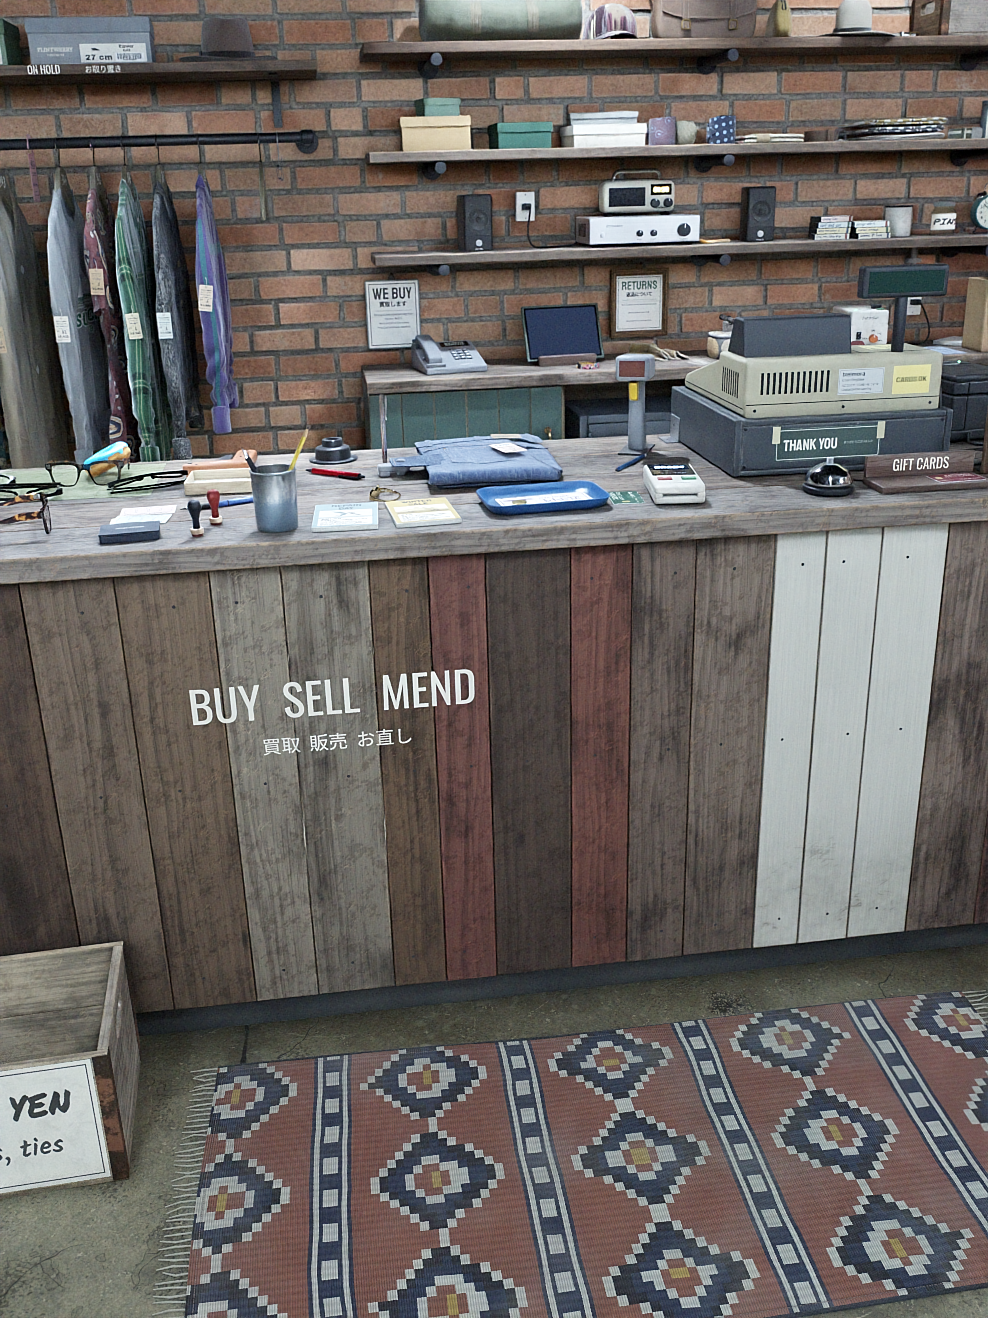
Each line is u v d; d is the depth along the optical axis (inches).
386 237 148.96
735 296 157.50
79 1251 69.91
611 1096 80.40
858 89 150.61
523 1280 67.06
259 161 131.35
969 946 95.26
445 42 133.33
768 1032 86.00
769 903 89.88
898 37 139.66
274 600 76.66
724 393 89.73
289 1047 86.19
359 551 75.46
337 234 148.16
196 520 75.91
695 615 81.07
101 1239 70.68
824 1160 74.69
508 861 85.62
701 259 153.13
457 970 88.13
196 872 82.50
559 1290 66.37
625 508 79.93
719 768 85.39
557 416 145.12
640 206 146.18
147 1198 73.50
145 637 76.32
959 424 95.74
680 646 81.62
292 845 82.81
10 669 75.79
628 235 144.45
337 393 154.78
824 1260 67.76
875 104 151.64
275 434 155.86
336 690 79.39
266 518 76.30
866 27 140.82
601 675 81.64
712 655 82.26
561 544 77.13
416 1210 71.90
